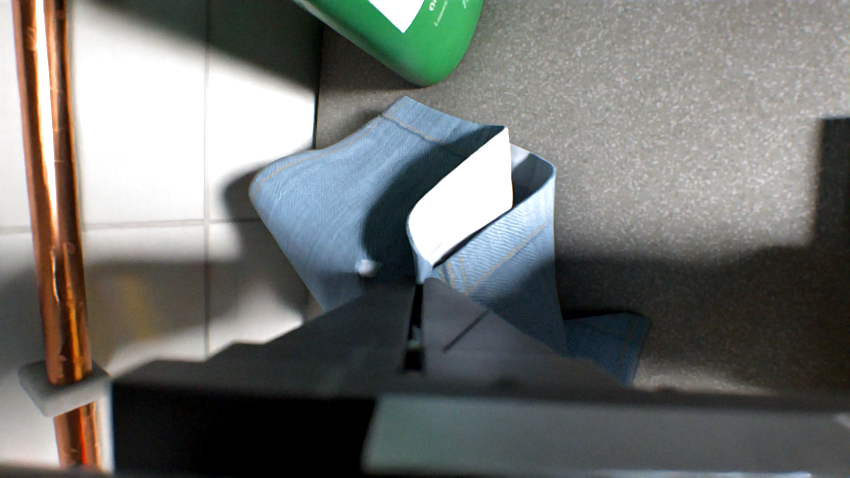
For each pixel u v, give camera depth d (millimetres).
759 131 145
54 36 118
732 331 157
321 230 142
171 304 203
